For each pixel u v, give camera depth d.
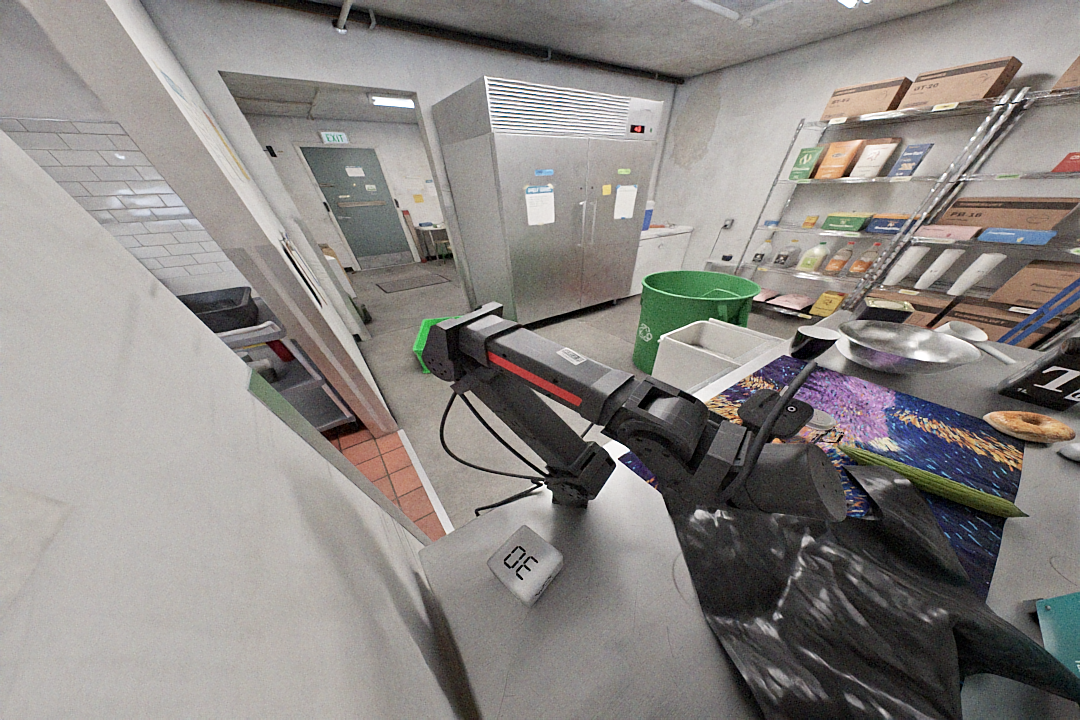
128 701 0.082
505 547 0.355
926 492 0.456
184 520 0.128
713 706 0.278
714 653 0.309
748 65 2.453
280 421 0.272
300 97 2.974
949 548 0.370
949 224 1.894
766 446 0.230
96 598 0.088
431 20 1.691
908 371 0.674
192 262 1.826
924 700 0.248
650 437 0.233
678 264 3.587
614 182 2.234
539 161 1.844
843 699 0.253
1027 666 0.257
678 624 0.330
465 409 1.809
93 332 0.137
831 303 2.426
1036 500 0.441
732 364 1.087
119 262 0.183
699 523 0.419
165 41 1.373
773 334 2.547
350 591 0.223
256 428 0.226
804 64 2.221
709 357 1.149
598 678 0.296
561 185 2.016
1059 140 1.644
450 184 2.312
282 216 1.929
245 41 1.490
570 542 0.409
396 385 2.053
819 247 2.631
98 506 0.101
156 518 0.117
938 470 0.489
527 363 0.279
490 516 0.445
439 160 2.214
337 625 0.186
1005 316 1.788
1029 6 1.550
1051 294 1.650
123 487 0.112
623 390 0.261
